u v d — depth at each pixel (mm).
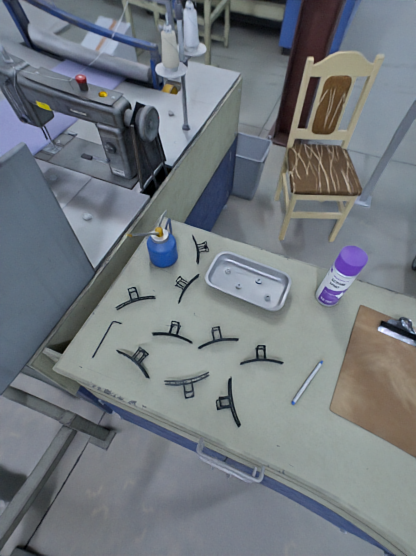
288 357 814
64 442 1111
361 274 2066
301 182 1850
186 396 753
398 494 670
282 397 759
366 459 696
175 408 737
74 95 984
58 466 1434
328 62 1686
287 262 984
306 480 670
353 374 792
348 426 729
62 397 1588
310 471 678
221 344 826
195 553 1299
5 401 1576
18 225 635
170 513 1353
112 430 1513
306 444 706
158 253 897
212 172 1695
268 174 2597
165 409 735
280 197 2450
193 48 1177
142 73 1500
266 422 727
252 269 958
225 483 1412
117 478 1412
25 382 1624
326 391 770
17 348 748
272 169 2633
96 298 988
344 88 1757
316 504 990
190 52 1178
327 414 742
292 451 697
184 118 1323
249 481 868
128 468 1432
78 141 1281
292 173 1892
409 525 651
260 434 713
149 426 1196
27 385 1616
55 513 1359
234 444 701
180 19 1055
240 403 748
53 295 804
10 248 635
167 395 753
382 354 824
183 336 835
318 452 698
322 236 2239
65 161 1210
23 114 1104
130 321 855
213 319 866
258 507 1372
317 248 2177
